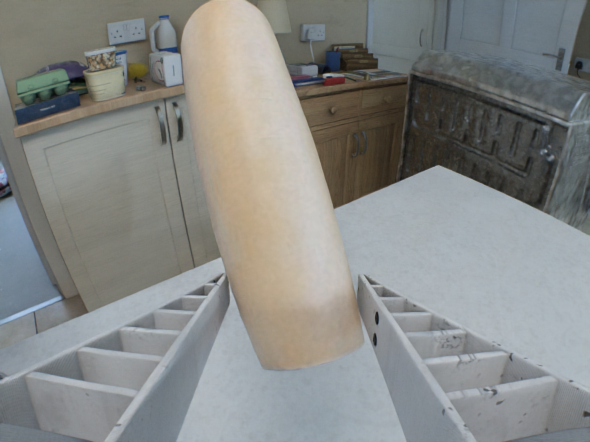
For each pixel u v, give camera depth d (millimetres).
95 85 856
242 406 265
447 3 2306
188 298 114
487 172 1187
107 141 955
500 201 547
